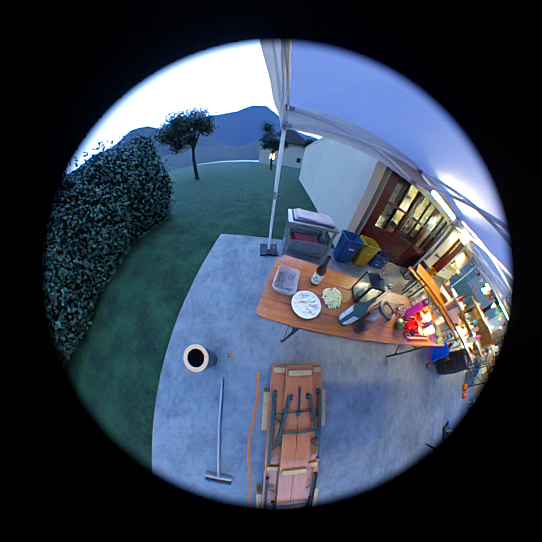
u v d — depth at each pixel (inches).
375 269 90.63
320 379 35.14
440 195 30.27
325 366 43.66
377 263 87.32
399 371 38.47
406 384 32.39
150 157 47.34
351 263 89.71
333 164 96.93
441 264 87.80
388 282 82.96
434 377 28.94
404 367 39.43
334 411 30.04
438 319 26.21
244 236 92.67
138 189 51.42
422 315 27.05
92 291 30.97
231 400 31.12
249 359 43.19
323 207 129.25
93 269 30.58
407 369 38.23
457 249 60.76
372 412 26.83
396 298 34.08
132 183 44.76
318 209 146.53
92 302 27.63
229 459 13.22
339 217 92.31
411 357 42.70
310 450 16.13
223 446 17.03
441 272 93.44
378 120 15.65
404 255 91.08
